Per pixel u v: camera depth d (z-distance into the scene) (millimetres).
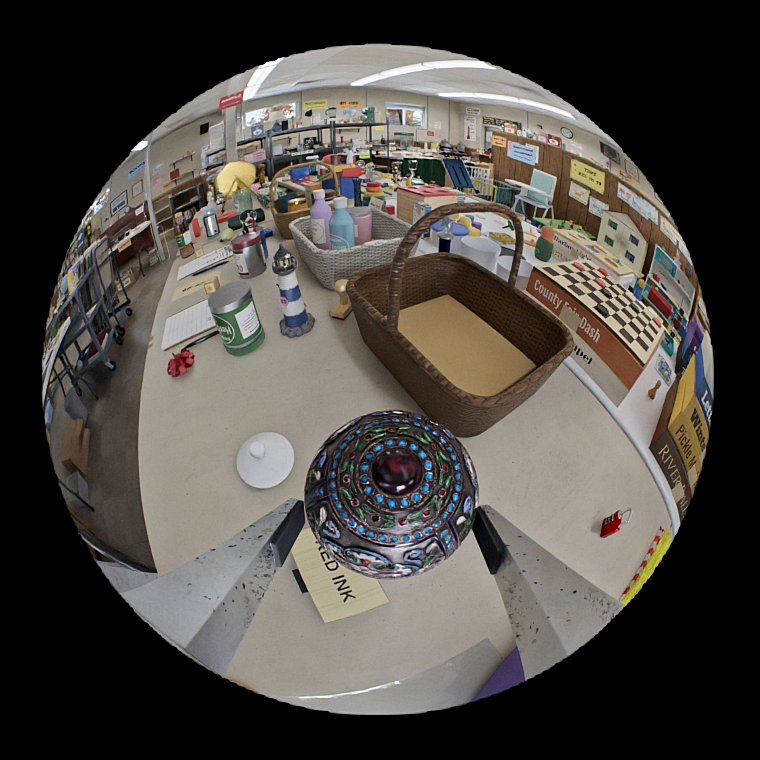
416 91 3765
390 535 71
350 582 237
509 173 2863
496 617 207
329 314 549
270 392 424
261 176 1813
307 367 457
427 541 73
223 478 328
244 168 1263
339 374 447
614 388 384
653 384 421
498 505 305
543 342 411
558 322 372
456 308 511
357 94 3715
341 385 432
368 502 72
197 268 764
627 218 1482
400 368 387
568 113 1564
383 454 73
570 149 3013
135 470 1019
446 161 2469
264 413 398
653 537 199
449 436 92
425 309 507
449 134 5383
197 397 417
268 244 831
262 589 62
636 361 321
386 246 550
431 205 792
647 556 173
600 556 225
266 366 460
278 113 2293
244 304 423
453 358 425
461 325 478
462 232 709
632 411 379
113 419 1215
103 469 969
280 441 352
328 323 531
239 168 1244
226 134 1333
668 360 479
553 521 280
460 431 347
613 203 1697
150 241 3818
